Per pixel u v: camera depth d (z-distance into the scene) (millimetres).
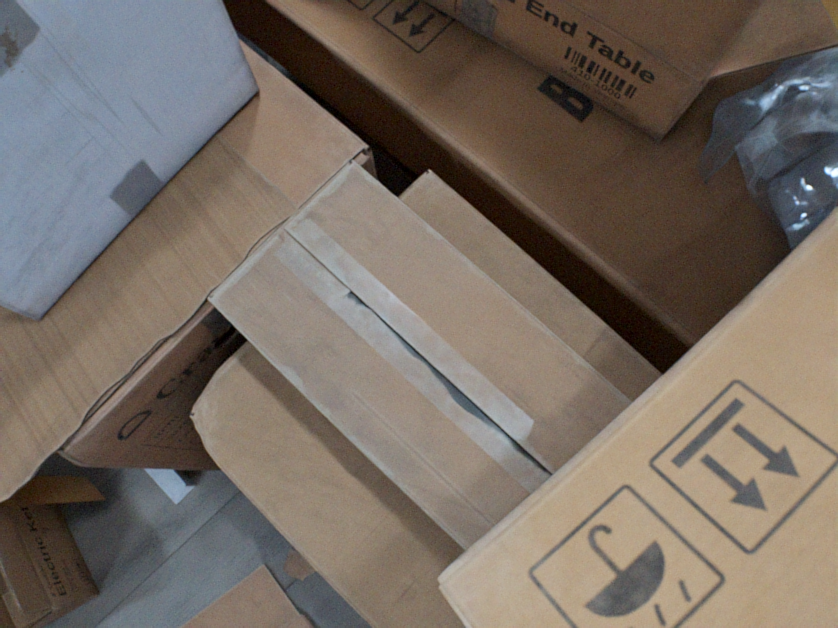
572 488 314
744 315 335
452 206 706
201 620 1000
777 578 256
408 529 619
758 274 718
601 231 722
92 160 524
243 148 653
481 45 770
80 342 596
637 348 832
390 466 542
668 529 286
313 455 639
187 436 815
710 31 550
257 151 652
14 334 598
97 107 491
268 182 638
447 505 534
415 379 562
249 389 656
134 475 1069
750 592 257
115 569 1028
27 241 518
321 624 1007
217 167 643
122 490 1063
